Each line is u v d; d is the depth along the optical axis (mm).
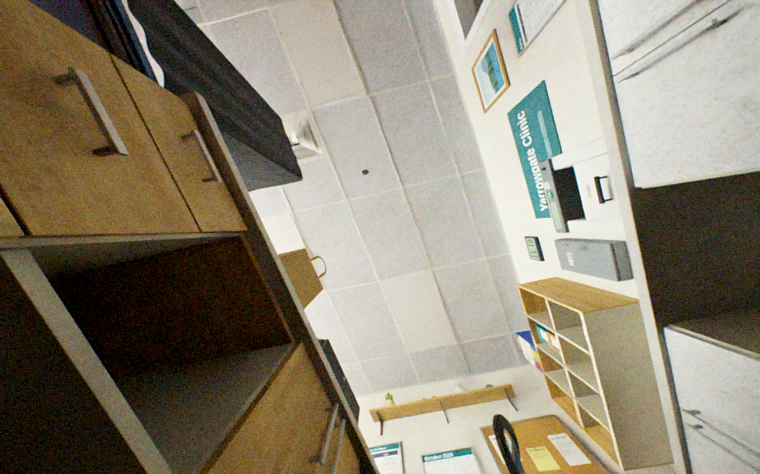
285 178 1444
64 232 232
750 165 400
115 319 580
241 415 368
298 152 2071
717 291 630
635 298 1152
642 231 605
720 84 398
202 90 726
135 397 484
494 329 2334
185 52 701
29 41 265
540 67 1186
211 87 769
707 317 638
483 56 1548
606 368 1187
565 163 787
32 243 220
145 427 378
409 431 1941
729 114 401
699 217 597
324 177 2102
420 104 1990
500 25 1329
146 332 585
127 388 535
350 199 2128
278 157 1205
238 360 552
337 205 2144
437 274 2244
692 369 614
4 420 238
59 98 272
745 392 524
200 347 591
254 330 581
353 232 2185
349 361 2414
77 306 576
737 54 371
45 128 249
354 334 2362
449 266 2225
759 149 385
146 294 568
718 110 411
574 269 1374
